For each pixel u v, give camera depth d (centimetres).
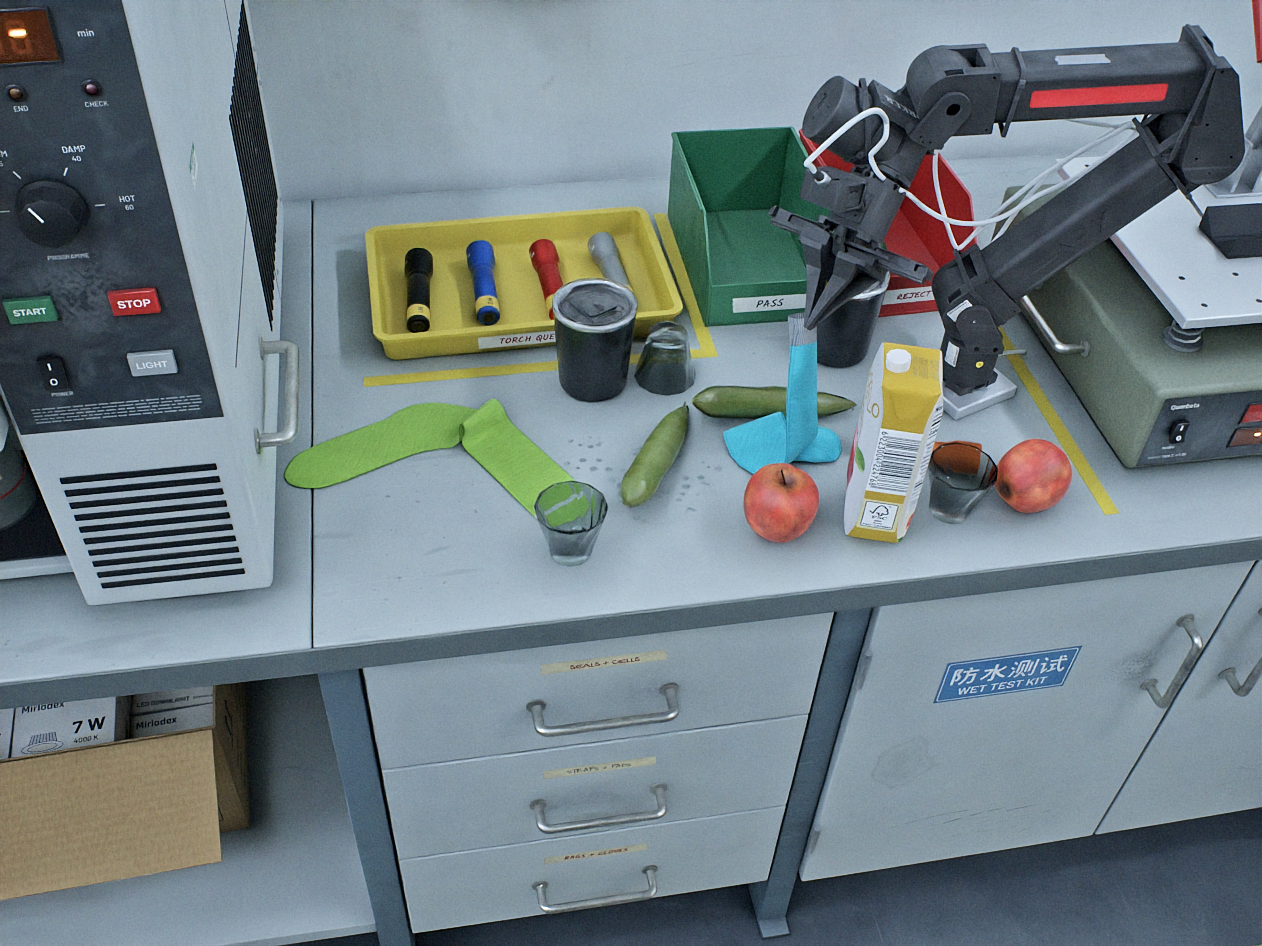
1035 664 137.9
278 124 152.9
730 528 119.8
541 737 131.6
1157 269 123.1
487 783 136.1
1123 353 123.2
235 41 119.0
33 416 91.4
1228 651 143.7
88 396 91.0
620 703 129.8
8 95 74.2
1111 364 125.5
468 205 158.7
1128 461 124.6
